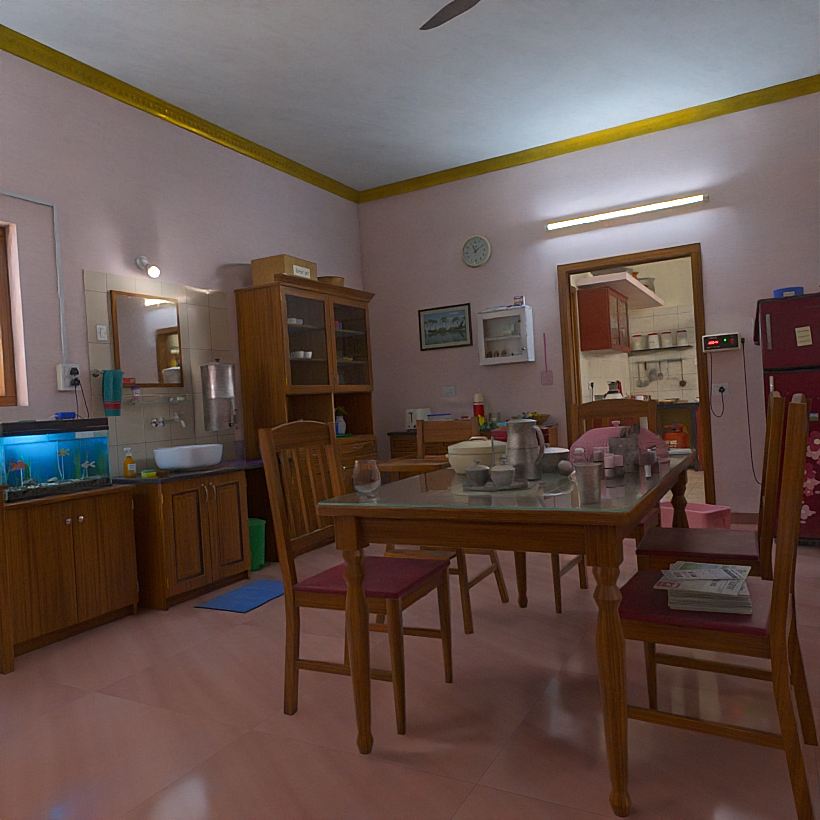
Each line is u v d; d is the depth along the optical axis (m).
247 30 3.534
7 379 3.445
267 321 4.667
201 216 4.574
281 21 3.472
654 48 3.988
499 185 5.662
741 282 4.798
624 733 1.593
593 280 6.544
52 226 3.612
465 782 1.785
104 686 2.593
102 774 1.946
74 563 3.208
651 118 4.990
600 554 1.582
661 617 1.688
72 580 3.191
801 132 4.589
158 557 3.568
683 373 8.568
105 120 3.942
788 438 1.523
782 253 4.668
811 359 4.040
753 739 1.596
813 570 3.564
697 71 4.314
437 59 3.951
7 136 3.423
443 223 5.930
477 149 5.402
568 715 2.121
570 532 1.643
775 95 4.635
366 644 1.955
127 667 2.776
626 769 1.598
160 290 4.220
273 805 1.737
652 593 1.880
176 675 2.655
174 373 4.261
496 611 3.198
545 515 1.603
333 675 2.554
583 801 1.672
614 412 3.394
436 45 3.796
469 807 1.675
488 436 5.288
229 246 4.798
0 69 3.412
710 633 1.637
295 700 2.254
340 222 6.082
